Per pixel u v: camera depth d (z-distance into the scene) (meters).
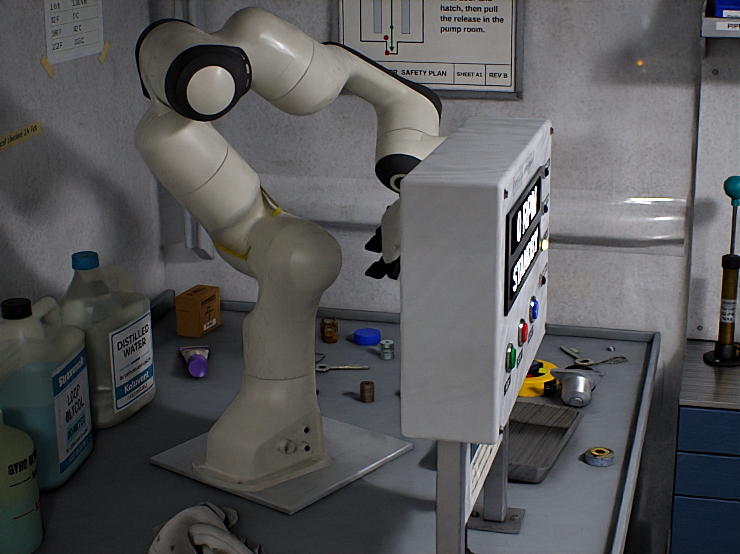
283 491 2.015
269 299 2.008
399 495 2.022
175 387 2.451
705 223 2.552
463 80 2.608
